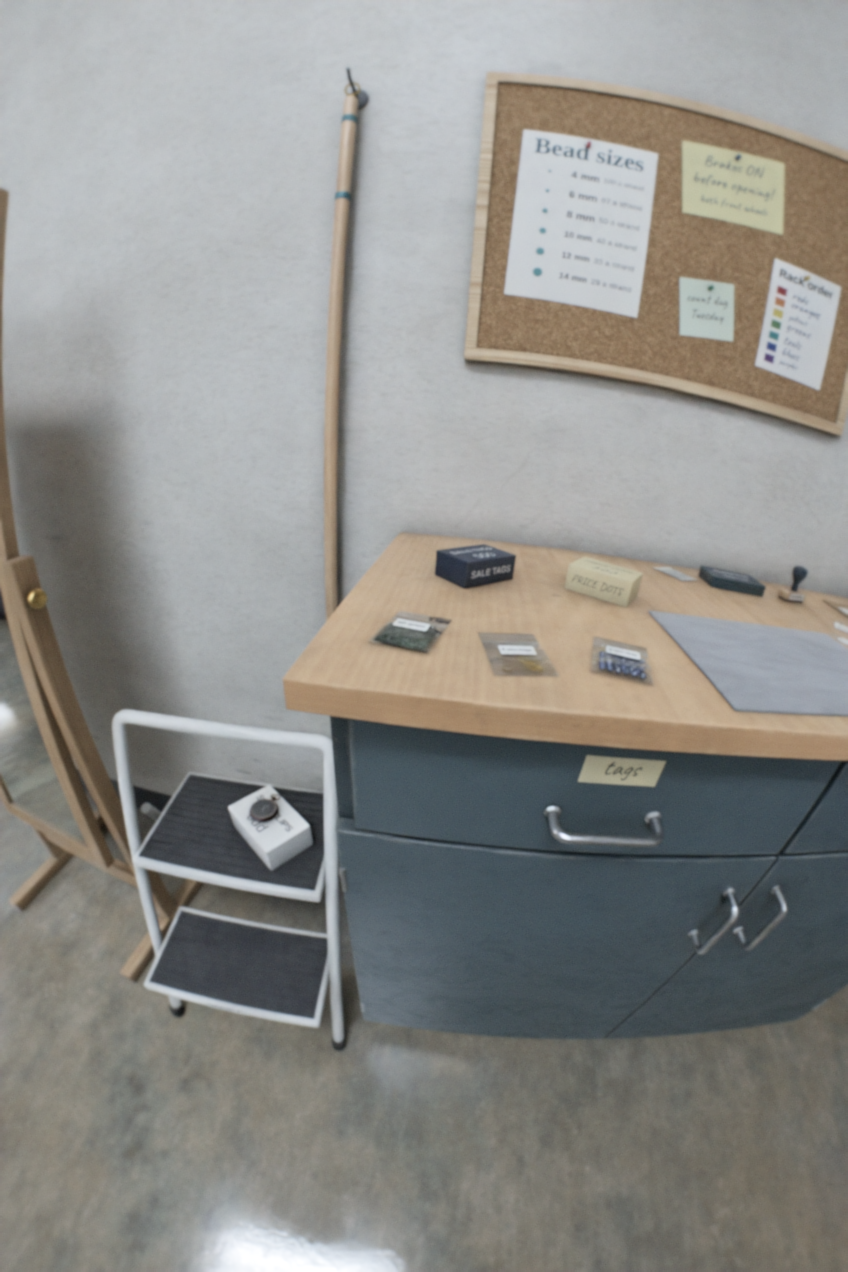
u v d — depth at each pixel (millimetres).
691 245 461
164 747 1054
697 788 346
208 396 650
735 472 621
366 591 472
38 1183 359
